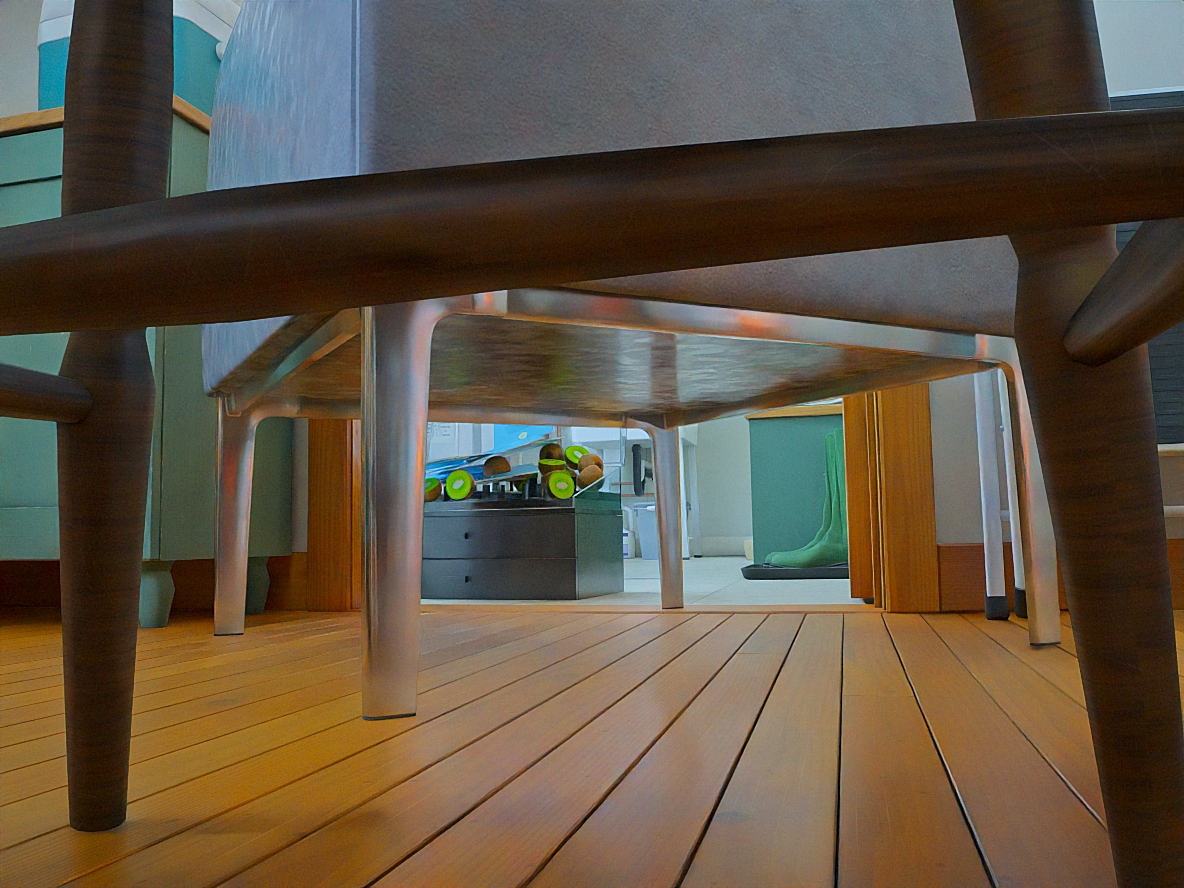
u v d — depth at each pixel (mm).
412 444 677
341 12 681
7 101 1892
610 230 160
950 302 908
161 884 338
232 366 1060
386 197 169
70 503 385
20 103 1883
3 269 190
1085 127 144
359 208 170
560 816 421
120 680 398
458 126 692
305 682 825
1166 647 291
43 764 522
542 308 733
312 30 736
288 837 394
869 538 1549
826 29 862
